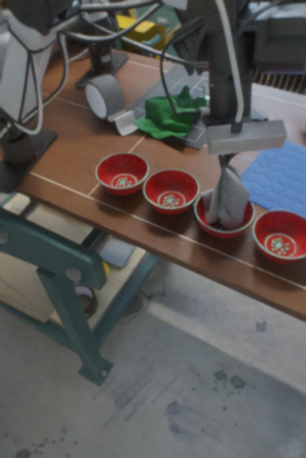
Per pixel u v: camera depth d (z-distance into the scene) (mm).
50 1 485
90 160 804
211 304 1522
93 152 821
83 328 1090
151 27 1165
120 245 1479
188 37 849
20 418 1270
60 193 742
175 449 1196
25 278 1392
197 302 1530
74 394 1314
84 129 877
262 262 621
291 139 828
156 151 816
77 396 1310
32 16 497
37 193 744
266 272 608
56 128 883
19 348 1429
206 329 1454
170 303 1531
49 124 894
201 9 425
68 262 756
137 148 825
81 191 743
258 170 762
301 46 421
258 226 633
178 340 1429
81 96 970
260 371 1345
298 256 610
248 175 754
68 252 723
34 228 764
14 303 1328
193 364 1368
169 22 2249
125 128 860
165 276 1615
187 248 645
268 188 728
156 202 703
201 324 1468
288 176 748
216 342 1419
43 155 820
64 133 869
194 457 1181
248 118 471
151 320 1485
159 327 1465
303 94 2194
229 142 436
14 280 1388
